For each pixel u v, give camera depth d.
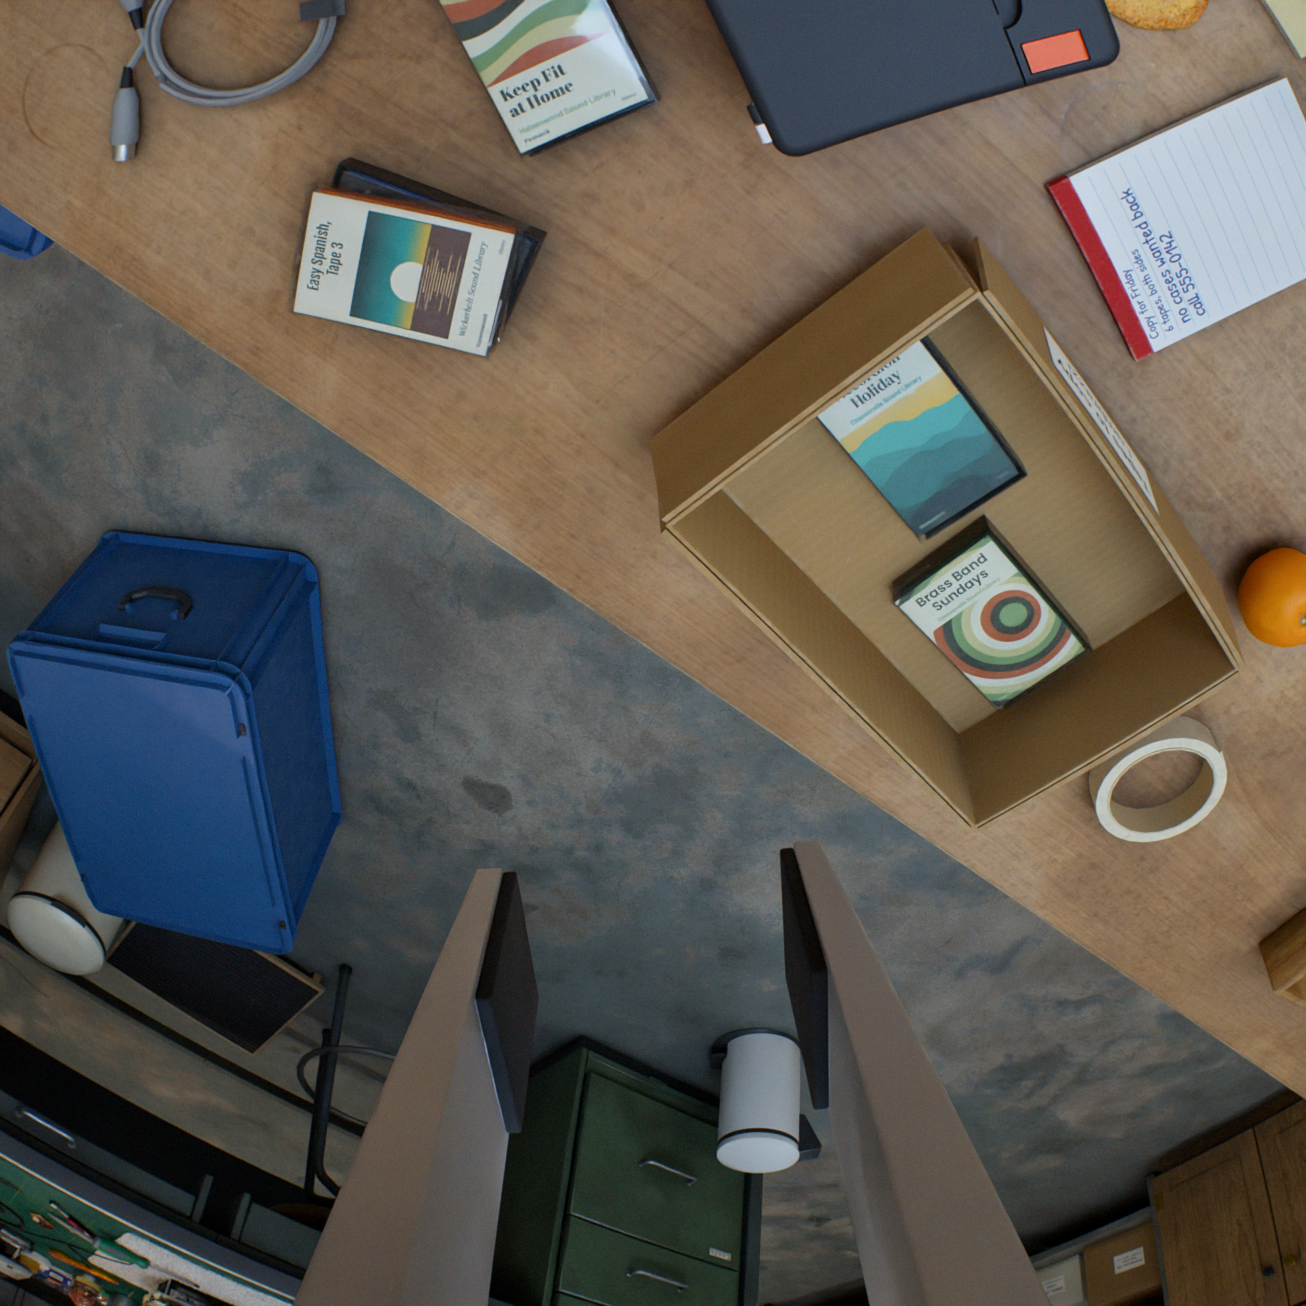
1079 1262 2.684
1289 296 0.478
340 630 1.669
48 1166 1.274
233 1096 2.685
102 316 1.362
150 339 1.383
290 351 0.550
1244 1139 2.327
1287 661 0.616
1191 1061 2.255
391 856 1.978
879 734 0.570
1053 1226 2.851
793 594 0.573
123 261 0.519
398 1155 0.092
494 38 0.431
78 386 1.432
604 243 0.506
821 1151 2.552
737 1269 2.019
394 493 1.515
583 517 0.600
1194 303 0.482
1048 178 0.463
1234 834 0.709
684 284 0.516
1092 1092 2.340
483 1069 0.121
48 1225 1.397
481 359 0.548
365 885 2.038
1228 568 0.581
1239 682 0.629
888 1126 0.091
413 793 1.871
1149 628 0.594
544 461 0.581
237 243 0.512
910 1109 0.093
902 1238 0.079
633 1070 2.303
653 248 0.506
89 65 0.448
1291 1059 0.894
